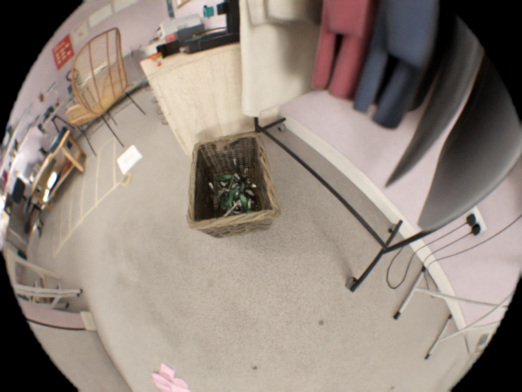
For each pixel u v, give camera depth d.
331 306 0.587
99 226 0.768
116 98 0.916
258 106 0.466
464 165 0.113
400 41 0.071
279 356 0.485
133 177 0.954
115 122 1.370
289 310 0.592
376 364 0.386
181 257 0.705
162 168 0.975
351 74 0.182
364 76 0.159
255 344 0.517
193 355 0.471
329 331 0.529
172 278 0.653
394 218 0.728
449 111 0.071
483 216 0.219
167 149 1.063
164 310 0.572
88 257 0.652
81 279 0.562
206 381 0.397
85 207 0.843
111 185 0.933
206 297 0.619
